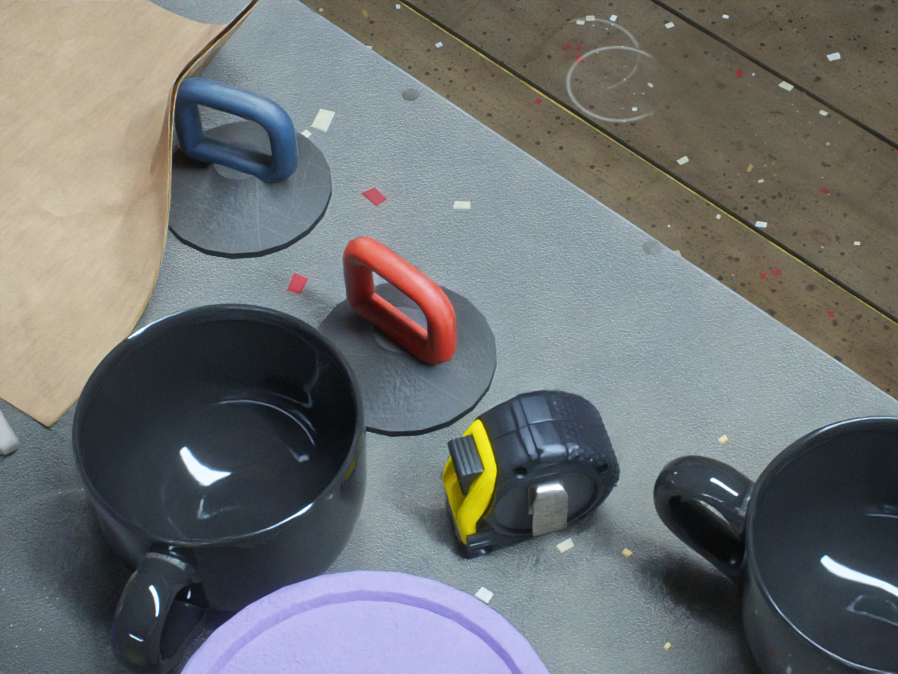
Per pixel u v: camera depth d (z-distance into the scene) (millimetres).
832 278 1965
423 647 647
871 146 2070
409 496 798
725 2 2200
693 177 2044
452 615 652
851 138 2077
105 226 880
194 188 882
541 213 888
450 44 2163
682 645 757
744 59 2147
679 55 2151
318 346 749
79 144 911
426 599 654
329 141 915
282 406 792
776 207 2019
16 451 811
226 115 925
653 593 771
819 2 2200
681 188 2036
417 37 2169
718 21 2182
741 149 2068
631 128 2086
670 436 815
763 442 813
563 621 763
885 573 763
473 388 823
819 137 2078
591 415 758
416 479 803
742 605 712
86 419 731
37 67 942
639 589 772
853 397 827
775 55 2150
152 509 778
